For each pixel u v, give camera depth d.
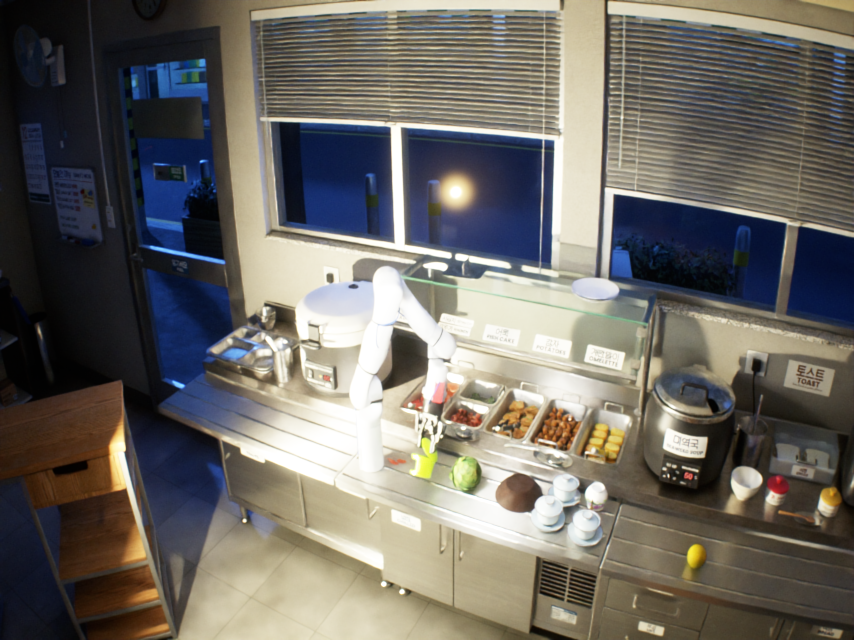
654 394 2.218
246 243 3.473
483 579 2.637
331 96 2.937
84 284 4.450
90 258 4.302
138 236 3.968
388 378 2.883
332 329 2.655
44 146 4.217
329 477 2.441
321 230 3.294
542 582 2.597
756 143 2.144
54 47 3.771
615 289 2.358
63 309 4.737
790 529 1.945
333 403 2.778
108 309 4.375
